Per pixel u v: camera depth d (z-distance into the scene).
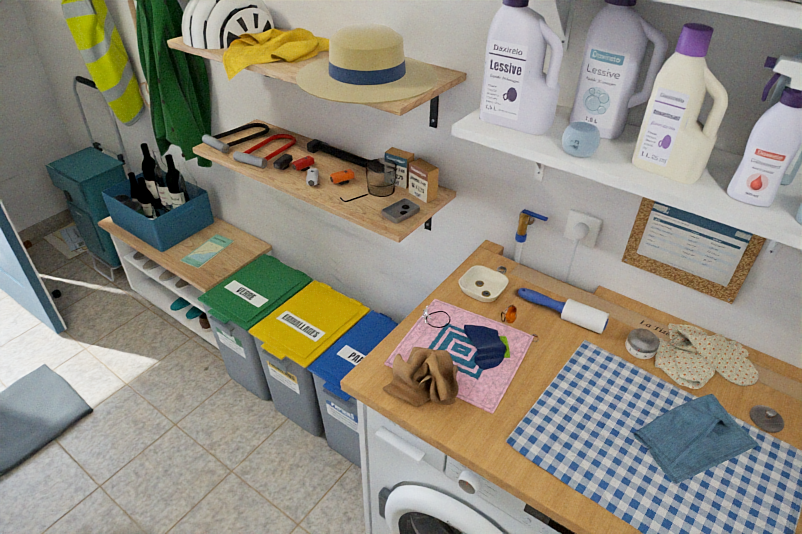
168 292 2.607
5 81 2.630
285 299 2.016
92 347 2.411
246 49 1.426
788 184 0.962
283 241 2.220
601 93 1.043
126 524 1.791
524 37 1.001
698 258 1.208
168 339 2.460
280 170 1.621
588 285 1.439
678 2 0.775
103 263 2.722
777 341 1.203
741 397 1.134
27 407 2.134
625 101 1.041
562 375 1.173
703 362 1.186
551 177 1.339
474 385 1.150
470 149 1.440
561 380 1.163
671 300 1.314
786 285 1.129
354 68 1.196
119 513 1.820
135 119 2.283
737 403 1.122
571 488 0.973
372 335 1.869
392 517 1.362
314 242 2.092
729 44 0.969
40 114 2.832
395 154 1.506
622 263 1.344
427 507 1.220
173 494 1.881
